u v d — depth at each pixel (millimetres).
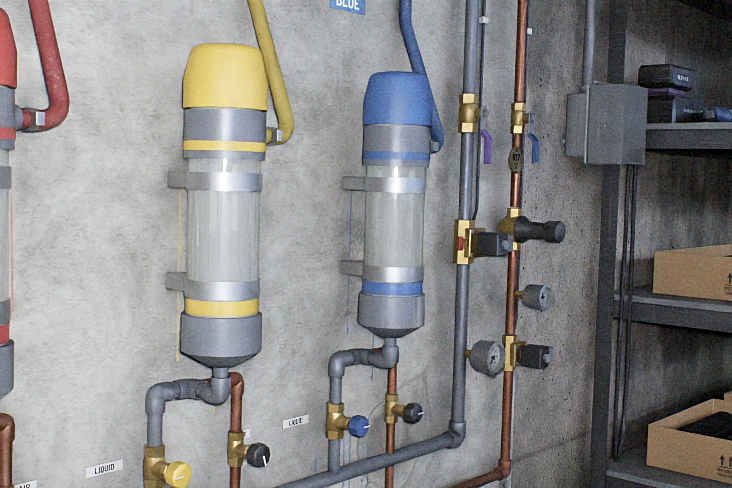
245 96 1057
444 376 1609
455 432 1573
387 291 1306
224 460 1248
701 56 2367
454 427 1577
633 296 1931
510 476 1790
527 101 1772
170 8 1137
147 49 1116
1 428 963
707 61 2397
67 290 1057
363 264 1332
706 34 2382
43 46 947
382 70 1437
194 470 1211
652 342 2259
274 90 1180
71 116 1047
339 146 1376
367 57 1409
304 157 1323
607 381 1969
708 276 1910
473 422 1684
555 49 1836
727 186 2554
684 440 1964
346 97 1380
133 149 1111
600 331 1975
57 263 1046
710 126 1820
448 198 1585
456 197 1601
